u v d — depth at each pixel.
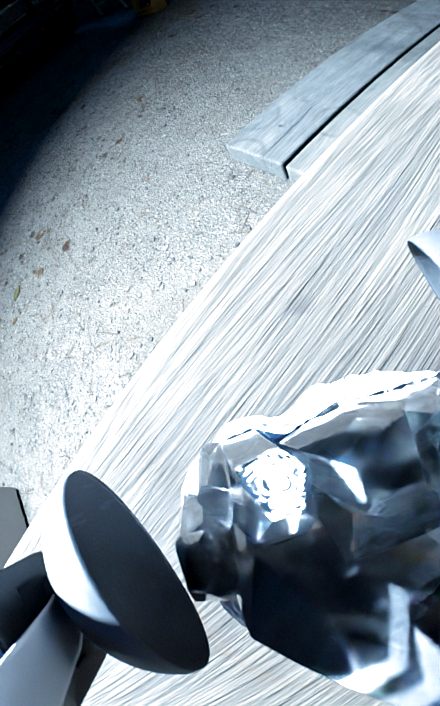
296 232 0.091
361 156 0.091
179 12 1.882
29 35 2.106
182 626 0.059
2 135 2.222
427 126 0.087
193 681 0.068
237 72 1.289
